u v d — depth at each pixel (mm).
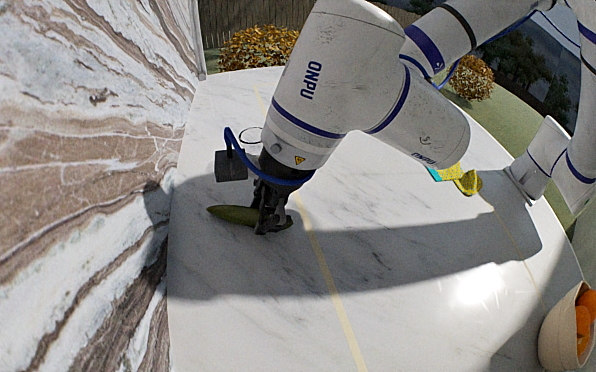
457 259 344
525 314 219
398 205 439
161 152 410
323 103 189
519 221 395
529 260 308
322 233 394
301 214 421
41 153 94
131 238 242
